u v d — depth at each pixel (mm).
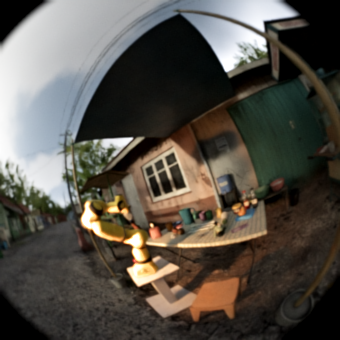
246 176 2050
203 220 1270
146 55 628
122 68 699
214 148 2451
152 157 3600
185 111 1866
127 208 1127
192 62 831
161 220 3606
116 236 650
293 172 1300
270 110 1508
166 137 3220
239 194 2162
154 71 845
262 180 1870
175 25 317
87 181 2201
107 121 1356
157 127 2141
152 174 3783
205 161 2542
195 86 1244
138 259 716
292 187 1317
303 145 993
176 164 3207
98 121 1265
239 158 2122
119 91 953
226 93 1713
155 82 1004
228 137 2223
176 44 568
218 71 1053
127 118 1469
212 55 745
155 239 1189
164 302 623
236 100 1945
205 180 2650
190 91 1338
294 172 1274
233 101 1996
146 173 3945
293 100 887
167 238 1123
